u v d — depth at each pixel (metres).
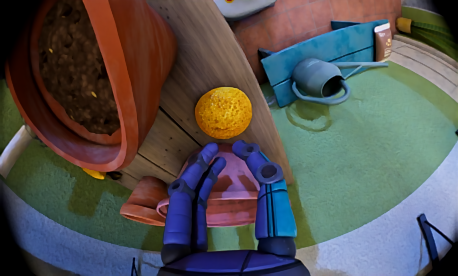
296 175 0.393
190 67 0.121
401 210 0.138
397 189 0.173
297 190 0.360
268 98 0.778
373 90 0.380
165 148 0.210
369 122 0.331
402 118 0.240
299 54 0.440
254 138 0.208
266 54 0.635
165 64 0.068
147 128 0.051
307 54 0.437
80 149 0.053
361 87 0.431
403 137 0.217
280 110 0.645
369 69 0.452
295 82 0.491
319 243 0.231
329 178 0.325
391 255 0.094
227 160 0.168
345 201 0.258
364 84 0.428
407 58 0.324
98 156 0.057
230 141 0.209
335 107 0.462
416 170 0.147
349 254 0.169
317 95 0.404
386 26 0.229
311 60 0.416
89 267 0.109
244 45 0.739
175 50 0.092
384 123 0.288
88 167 0.052
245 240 0.335
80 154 0.051
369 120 0.334
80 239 0.135
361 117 0.362
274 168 0.056
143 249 0.287
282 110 0.636
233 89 0.130
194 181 0.066
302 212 0.310
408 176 0.162
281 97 0.597
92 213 0.205
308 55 0.440
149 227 0.355
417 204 0.107
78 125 0.054
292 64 0.474
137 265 0.234
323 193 0.309
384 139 0.266
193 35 0.097
